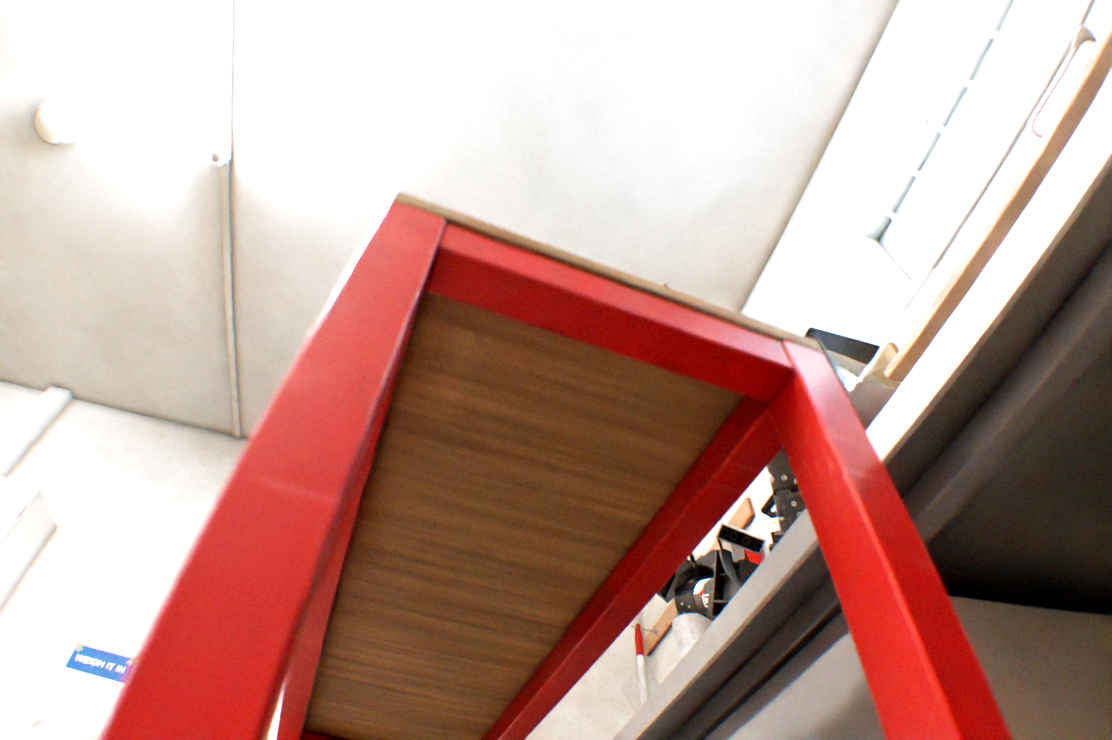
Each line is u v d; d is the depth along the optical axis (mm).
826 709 487
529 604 640
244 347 2418
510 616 655
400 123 1881
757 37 1708
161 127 1880
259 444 206
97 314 2328
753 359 399
